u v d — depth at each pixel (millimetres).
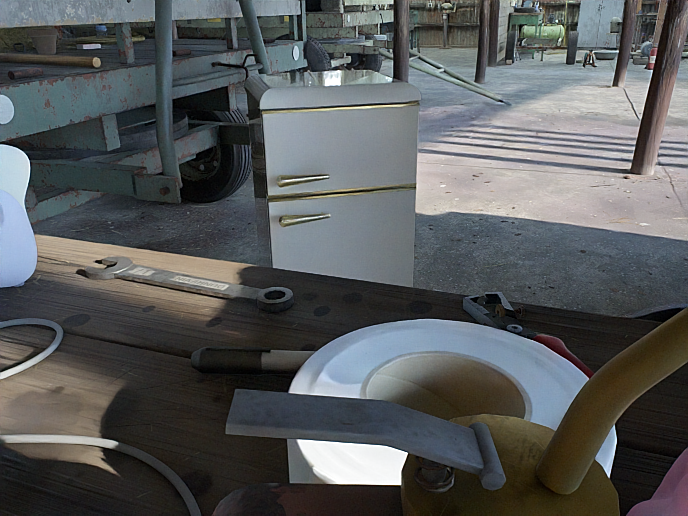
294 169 1776
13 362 425
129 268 559
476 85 6837
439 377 335
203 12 2296
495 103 6860
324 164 1793
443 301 502
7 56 2118
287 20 6038
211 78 2211
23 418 367
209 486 314
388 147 1822
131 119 2583
